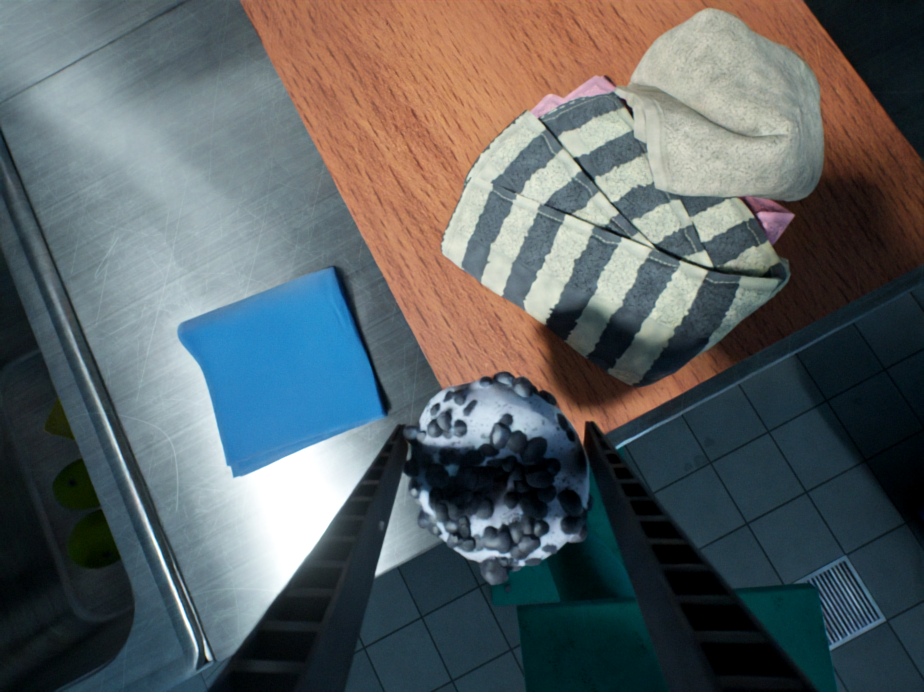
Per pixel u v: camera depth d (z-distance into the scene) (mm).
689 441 1150
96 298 327
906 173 294
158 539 302
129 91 345
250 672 79
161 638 295
